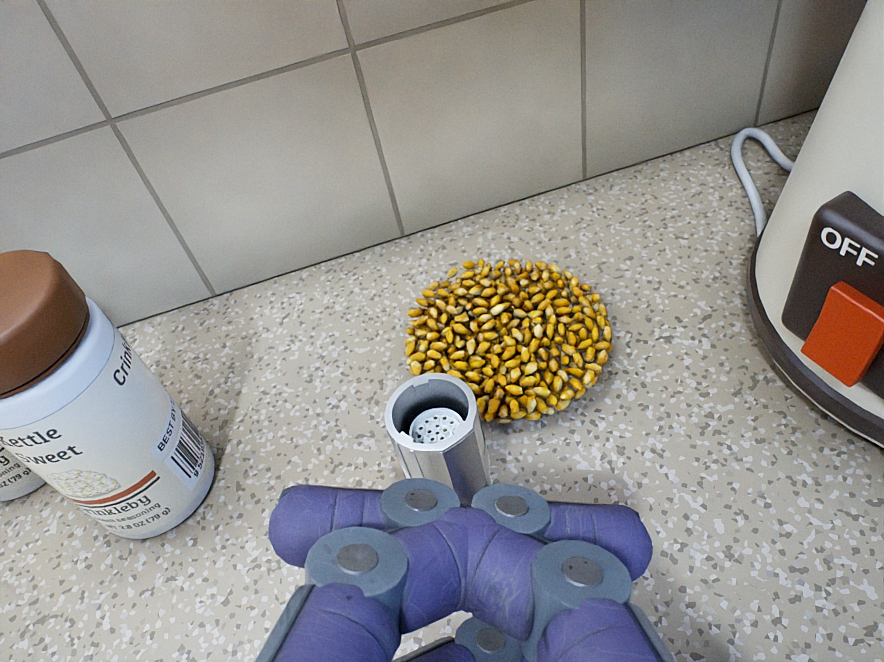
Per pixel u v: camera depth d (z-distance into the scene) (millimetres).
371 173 328
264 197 320
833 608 205
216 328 338
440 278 336
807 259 208
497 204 364
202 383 314
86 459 217
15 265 202
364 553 134
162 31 255
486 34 294
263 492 268
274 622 231
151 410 233
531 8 291
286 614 120
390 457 269
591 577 133
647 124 354
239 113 287
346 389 297
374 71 291
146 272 331
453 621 222
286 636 114
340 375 303
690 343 283
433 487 160
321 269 355
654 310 299
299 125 299
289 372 309
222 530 259
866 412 220
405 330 315
